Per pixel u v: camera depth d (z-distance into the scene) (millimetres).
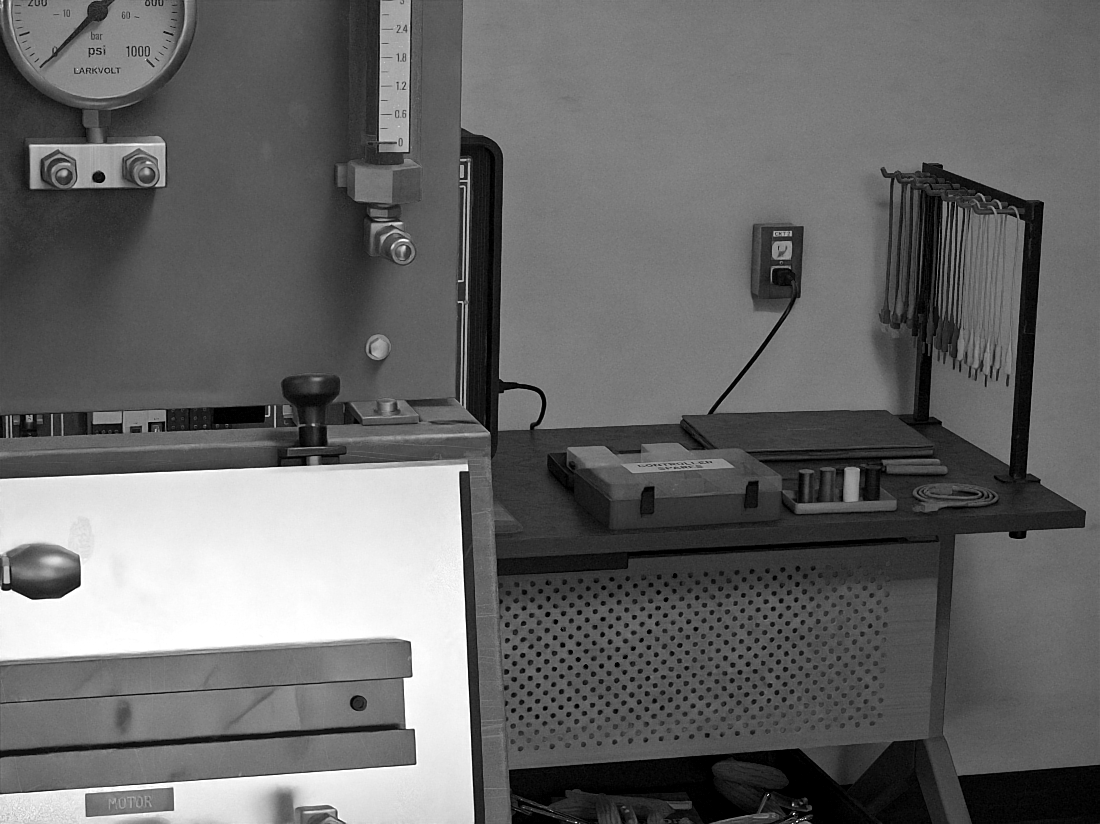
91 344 1504
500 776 1501
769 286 4377
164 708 1431
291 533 1454
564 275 4334
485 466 1514
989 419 4585
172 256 1504
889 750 4389
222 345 1523
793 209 4409
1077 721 4762
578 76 4266
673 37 4292
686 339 4412
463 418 1540
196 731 1435
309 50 1498
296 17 1492
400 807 1464
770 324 4444
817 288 4451
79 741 1419
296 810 1391
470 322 4003
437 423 1528
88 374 1507
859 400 4515
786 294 4387
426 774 1468
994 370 4567
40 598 1389
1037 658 4713
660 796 4395
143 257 1500
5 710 1410
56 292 1492
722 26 4308
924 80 4417
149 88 1444
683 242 4373
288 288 1525
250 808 1443
